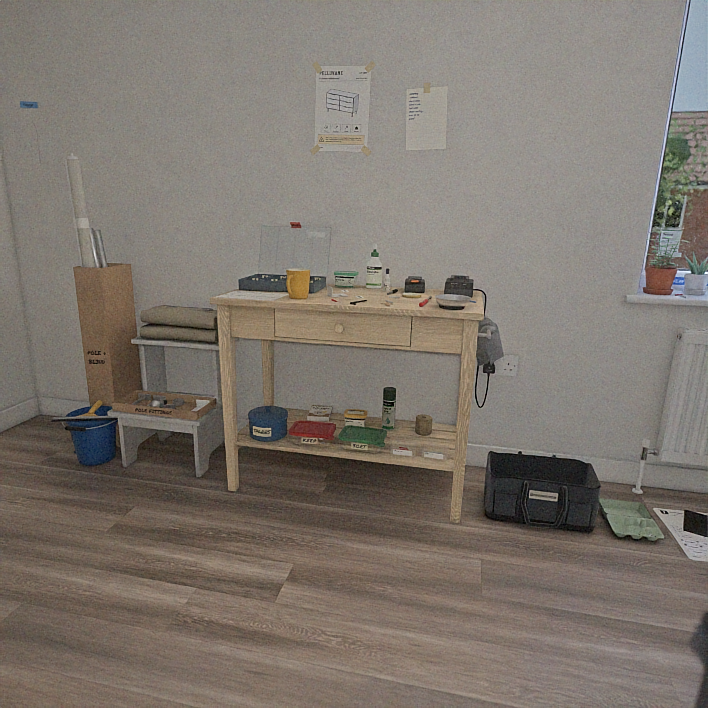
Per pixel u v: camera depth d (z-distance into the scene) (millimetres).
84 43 2143
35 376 2637
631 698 1157
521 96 1835
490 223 1965
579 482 1912
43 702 1123
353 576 1528
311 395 2315
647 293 1953
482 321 1821
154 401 2064
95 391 2283
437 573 1548
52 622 1339
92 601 1413
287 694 1152
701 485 2018
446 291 1849
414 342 1676
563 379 2050
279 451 2313
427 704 1134
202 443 2074
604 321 1962
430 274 2063
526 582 1517
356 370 2237
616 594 1475
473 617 1381
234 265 2241
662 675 1217
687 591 1492
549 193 1893
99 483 2017
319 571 1547
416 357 2162
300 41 1953
